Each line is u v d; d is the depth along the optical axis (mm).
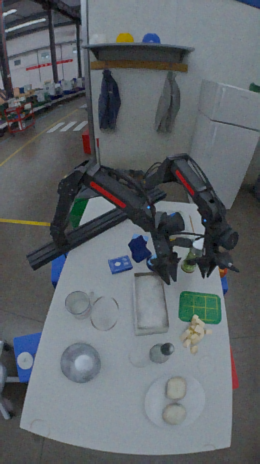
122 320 633
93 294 671
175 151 2346
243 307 1331
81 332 596
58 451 594
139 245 869
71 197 568
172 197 2357
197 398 418
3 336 1139
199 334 578
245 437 595
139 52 1478
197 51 1372
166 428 350
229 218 2100
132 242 870
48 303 1379
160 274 570
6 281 1488
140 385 470
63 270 776
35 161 3169
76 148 3507
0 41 5901
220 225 527
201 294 696
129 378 488
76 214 1953
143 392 453
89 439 332
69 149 3486
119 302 683
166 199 2325
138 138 2278
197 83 1652
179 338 574
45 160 3171
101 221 930
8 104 5213
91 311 647
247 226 2007
